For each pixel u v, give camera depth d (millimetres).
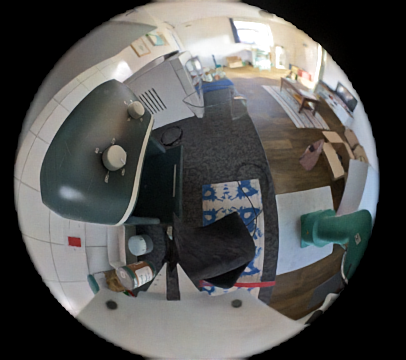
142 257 281
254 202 237
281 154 1051
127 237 273
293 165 957
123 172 119
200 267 115
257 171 259
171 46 964
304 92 744
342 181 539
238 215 234
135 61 397
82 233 201
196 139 362
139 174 146
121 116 113
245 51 1714
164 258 110
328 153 587
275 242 186
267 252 185
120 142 115
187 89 279
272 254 178
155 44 480
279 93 1346
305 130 984
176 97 308
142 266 224
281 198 309
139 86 243
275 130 1168
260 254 189
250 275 175
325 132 652
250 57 1912
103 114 84
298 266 190
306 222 224
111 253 274
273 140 1139
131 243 242
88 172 72
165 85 258
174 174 311
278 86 1417
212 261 129
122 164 104
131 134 135
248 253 156
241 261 140
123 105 113
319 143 651
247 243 180
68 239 138
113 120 101
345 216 69
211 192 282
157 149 337
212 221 256
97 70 175
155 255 271
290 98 1224
